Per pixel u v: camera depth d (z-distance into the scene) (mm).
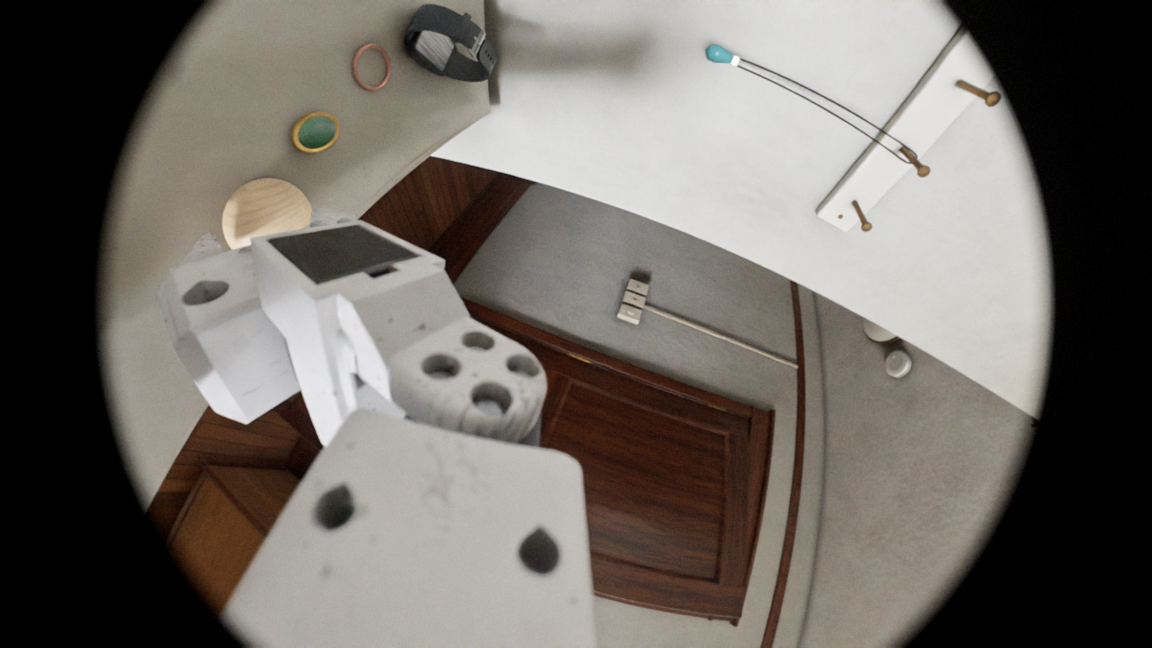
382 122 176
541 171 391
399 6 132
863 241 273
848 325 1396
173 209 71
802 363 1484
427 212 1450
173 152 63
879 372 1067
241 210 89
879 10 112
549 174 391
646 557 819
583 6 202
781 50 174
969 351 287
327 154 145
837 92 177
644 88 253
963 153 145
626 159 332
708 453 1157
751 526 1003
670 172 324
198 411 100
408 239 1385
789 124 222
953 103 120
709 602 700
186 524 404
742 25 171
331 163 151
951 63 102
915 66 125
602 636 755
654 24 198
